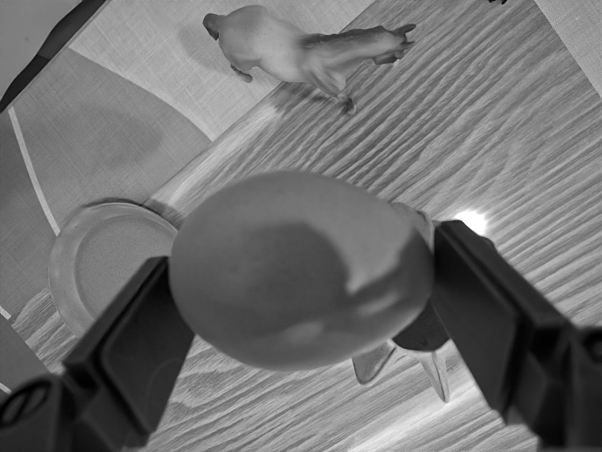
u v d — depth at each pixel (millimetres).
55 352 495
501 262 64
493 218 388
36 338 495
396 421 445
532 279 394
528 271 393
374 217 74
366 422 450
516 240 389
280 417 466
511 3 351
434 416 437
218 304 67
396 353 219
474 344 70
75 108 431
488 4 354
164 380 80
